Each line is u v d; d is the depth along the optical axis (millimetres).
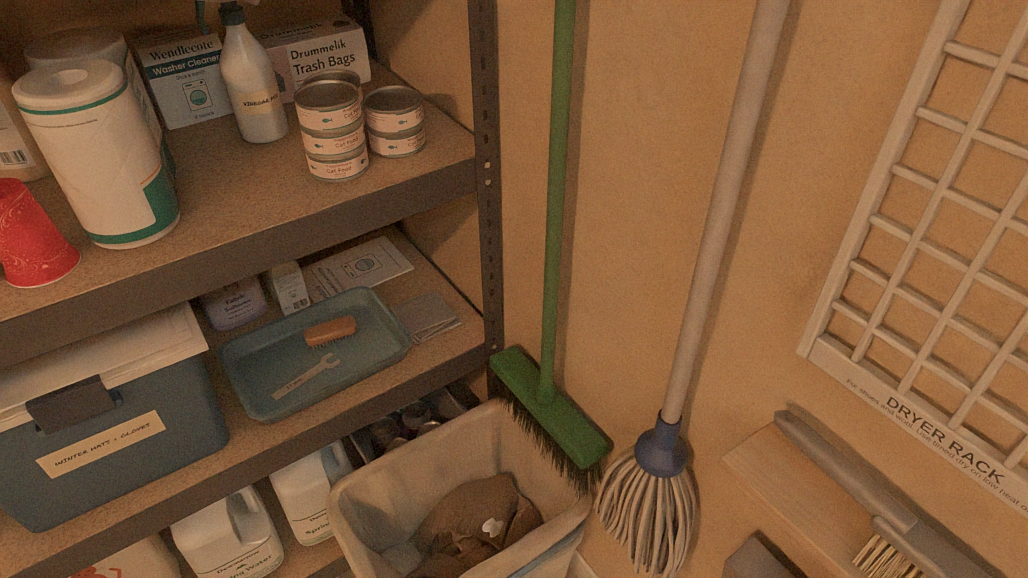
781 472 686
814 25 519
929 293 526
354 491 1210
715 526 918
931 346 507
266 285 1354
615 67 728
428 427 1469
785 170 594
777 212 620
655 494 882
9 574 923
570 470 1088
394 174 950
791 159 585
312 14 1199
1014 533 544
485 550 1278
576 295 992
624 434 1034
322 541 1400
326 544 1395
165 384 928
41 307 747
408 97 973
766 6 489
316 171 930
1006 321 484
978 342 476
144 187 790
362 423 1177
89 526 976
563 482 1238
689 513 883
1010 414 478
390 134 957
